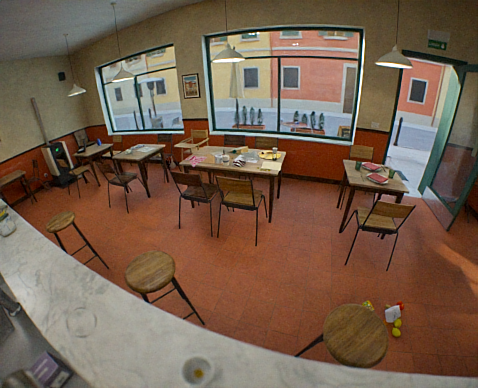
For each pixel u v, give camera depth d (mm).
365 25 2029
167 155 3821
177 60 3280
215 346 489
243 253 2211
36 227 2679
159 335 514
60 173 4012
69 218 1627
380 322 742
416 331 1162
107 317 551
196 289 1825
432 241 1977
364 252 2034
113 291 644
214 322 1526
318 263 1995
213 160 2633
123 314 567
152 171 4349
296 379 392
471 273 1443
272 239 2373
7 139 3018
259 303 1666
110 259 2152
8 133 3014
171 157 4282
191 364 437
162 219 2820
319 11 2161
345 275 1814
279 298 1692
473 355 834
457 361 850
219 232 2538
